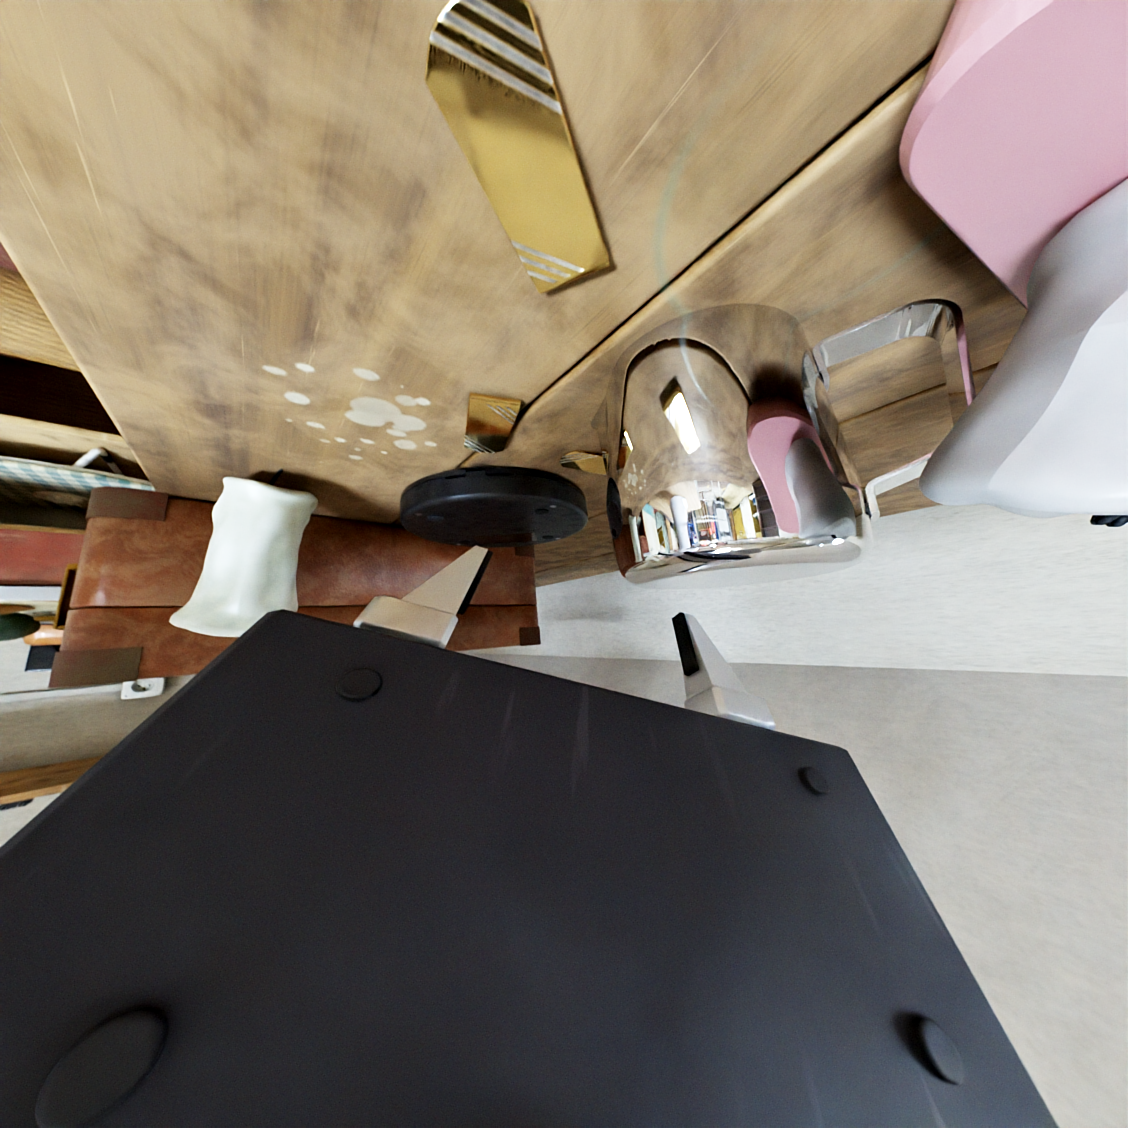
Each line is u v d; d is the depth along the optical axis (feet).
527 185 0.282
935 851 0.927
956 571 1.245
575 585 2.736
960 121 0.209
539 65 0.224
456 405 0.564
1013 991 0.722
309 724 0.165
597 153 0.273
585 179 0.288
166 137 0.251
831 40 0.225
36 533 1.992
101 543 0.749
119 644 0.730
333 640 0.200
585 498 0.953
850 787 0.270
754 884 0.189
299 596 0.934
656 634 2.151
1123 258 0.218
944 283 0.399
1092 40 0.168
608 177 0.288
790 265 0.368
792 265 0.368
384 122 0.250
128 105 0.236
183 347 0.427
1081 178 0.231
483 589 1.271
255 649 0.180
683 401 0.397
